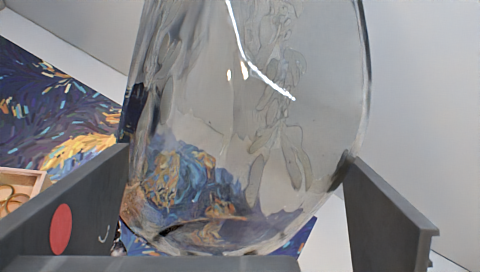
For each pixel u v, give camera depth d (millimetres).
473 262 484
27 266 69
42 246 81
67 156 412
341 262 451
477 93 321
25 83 440
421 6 289
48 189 90
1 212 359
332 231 468
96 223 112
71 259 72
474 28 285
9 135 403
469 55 301
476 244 457
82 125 435
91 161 115
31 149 403
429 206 442
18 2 474
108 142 435
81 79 469
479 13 277
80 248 101
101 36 457
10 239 69
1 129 404
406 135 382
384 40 320
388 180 438
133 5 402
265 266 77
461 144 364
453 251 484
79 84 461
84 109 446
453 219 442
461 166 382
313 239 455
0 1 475
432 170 401
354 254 136
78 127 432
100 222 115
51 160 404
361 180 132
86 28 458
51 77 454
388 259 105
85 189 103
